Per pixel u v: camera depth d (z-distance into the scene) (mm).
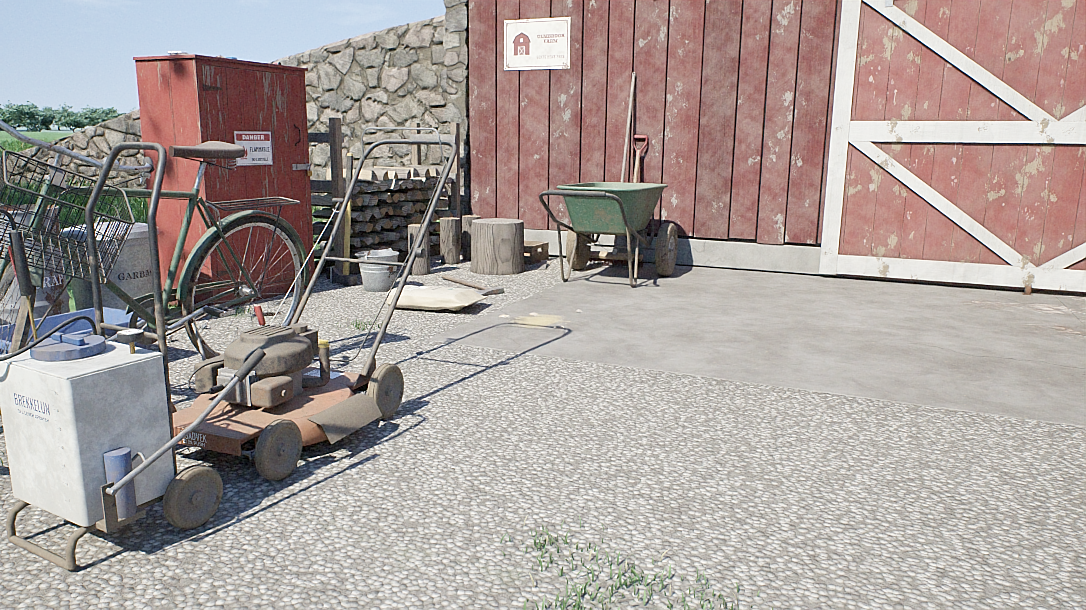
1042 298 5173
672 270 5868
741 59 5879
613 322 4363
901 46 5379
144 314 2941
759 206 6023
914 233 5561
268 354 2481
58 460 1815
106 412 1824
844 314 4629
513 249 5846
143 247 4003
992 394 3185
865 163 5607
